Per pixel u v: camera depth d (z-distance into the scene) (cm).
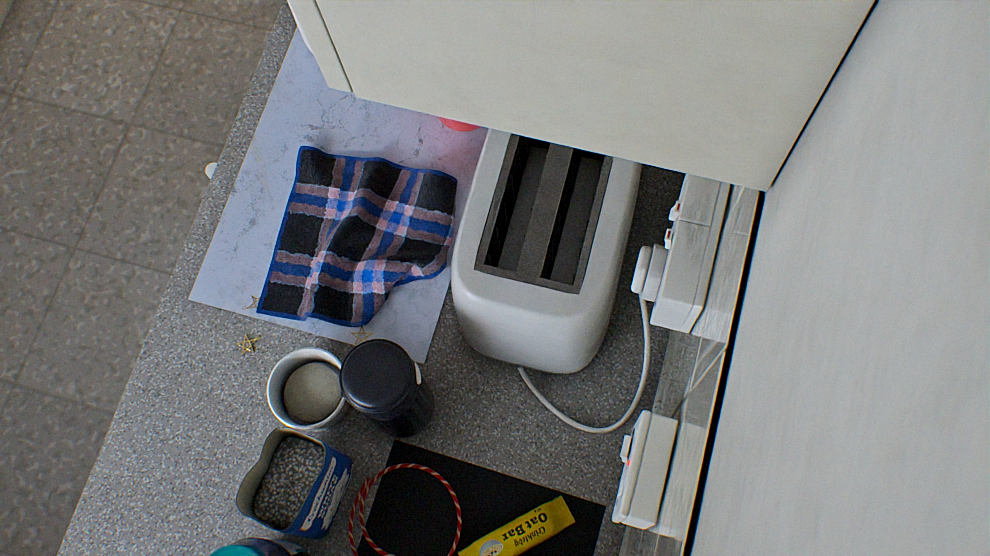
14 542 190.8
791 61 44.2
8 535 191.3
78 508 101.3
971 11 25.6
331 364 104.2
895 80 32.4
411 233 108.2
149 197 214.7
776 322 44.1
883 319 26.7
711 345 64.4
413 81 57.5
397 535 98.0
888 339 25.7
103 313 206.0
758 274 54.1
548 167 90.0
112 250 210.9
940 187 24.5
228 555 82.5
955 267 21.9
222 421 103.4
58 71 227.7
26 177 218.6
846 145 38.1
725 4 41.5
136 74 225.9
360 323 104.7
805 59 43.7
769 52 44.0
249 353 105.8
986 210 20.8
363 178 110.2
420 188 108.9
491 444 100.5
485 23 48.8
